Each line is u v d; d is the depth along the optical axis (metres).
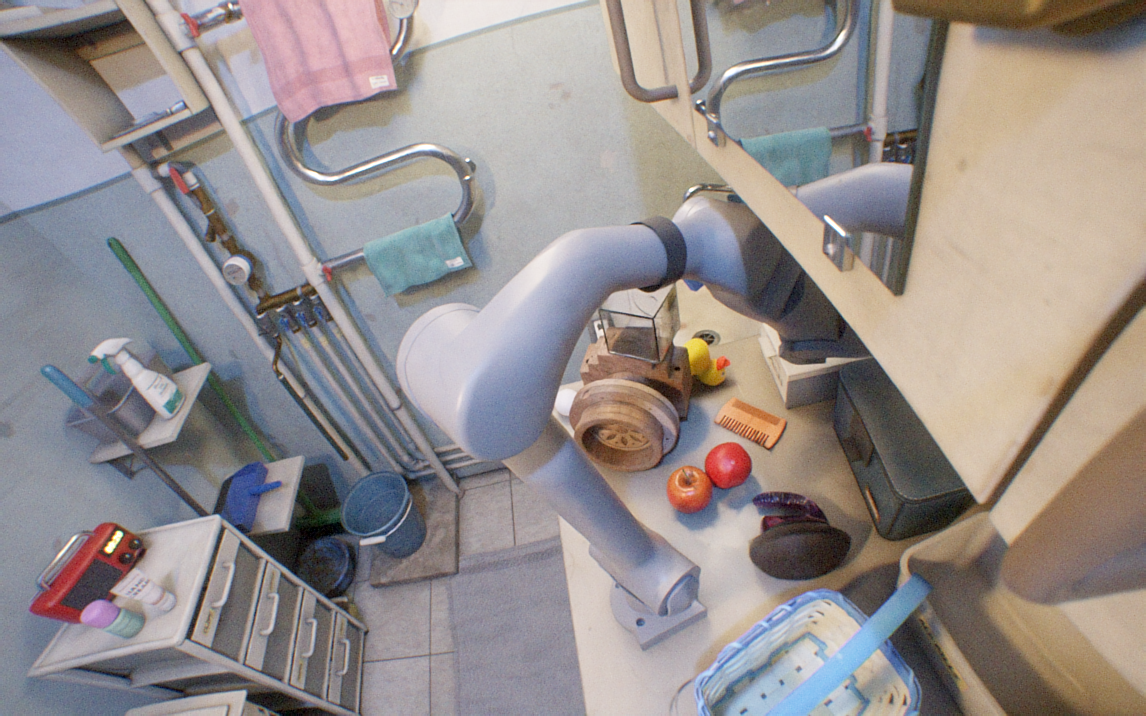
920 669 0.469
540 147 1.183
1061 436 0.101
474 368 0.243
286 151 1.004
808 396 0.750
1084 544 0.065
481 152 1.170
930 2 0.074
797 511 0.647
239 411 1.586
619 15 0.310
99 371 1.161
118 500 1.128
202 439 1.501
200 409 1.525
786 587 0.580
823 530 0.559
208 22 0.809
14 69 0.882
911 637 0.495
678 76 0.336
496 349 0.247
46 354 1.038
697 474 0.664
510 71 1.054
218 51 0.910
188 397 1.152
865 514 0.617
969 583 0.512
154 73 0.913
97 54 0.870
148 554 1.033
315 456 1.777
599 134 1.179
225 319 1.349
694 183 1.293
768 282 0.420
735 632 0.557
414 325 0.283
